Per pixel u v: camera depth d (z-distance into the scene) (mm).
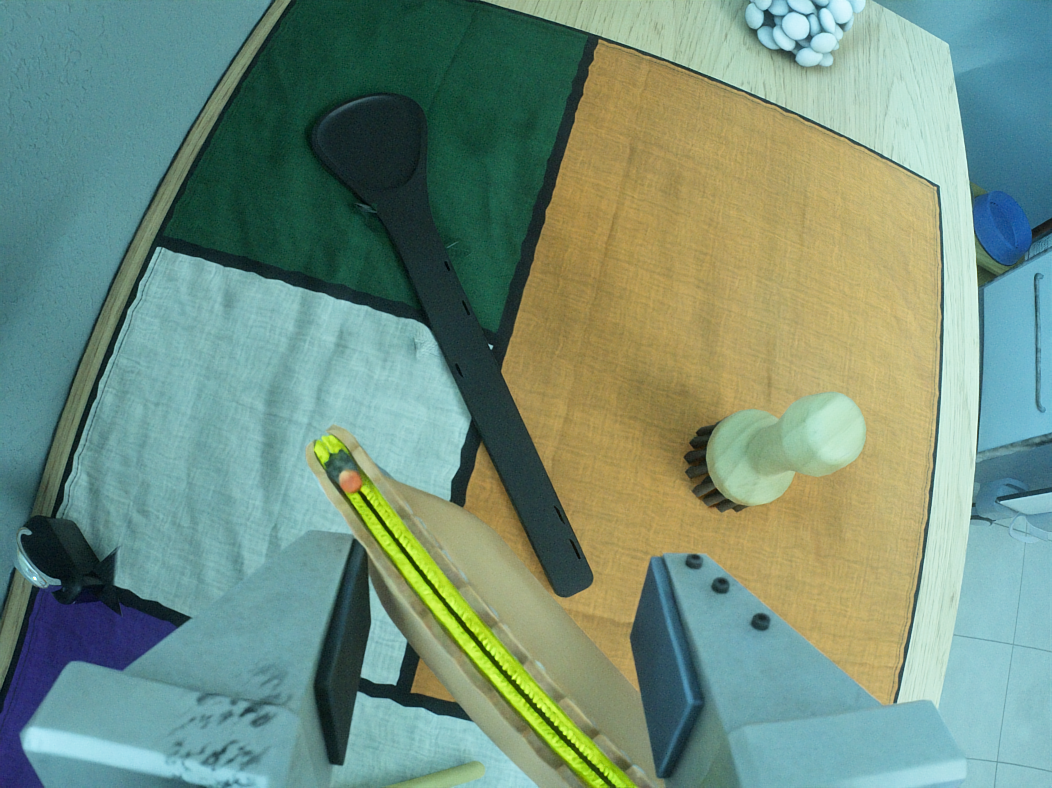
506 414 366
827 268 437
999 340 1220
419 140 401
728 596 92
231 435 345
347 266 380
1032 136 1246
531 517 355
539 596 105
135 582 314
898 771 57
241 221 376
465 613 88
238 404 350
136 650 306
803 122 470
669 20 475
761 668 77
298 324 367
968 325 454
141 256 360
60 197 276
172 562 322
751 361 408
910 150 490
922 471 412
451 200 401
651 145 436
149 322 351
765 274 426
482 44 436
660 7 478
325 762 77
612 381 389
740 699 72
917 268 455
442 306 375
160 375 345
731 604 90
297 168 390
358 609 92
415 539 96
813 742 61
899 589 388
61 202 279
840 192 458
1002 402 1161
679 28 475
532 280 396
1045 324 1079
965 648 1323
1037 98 1147
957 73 1181
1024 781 1262
